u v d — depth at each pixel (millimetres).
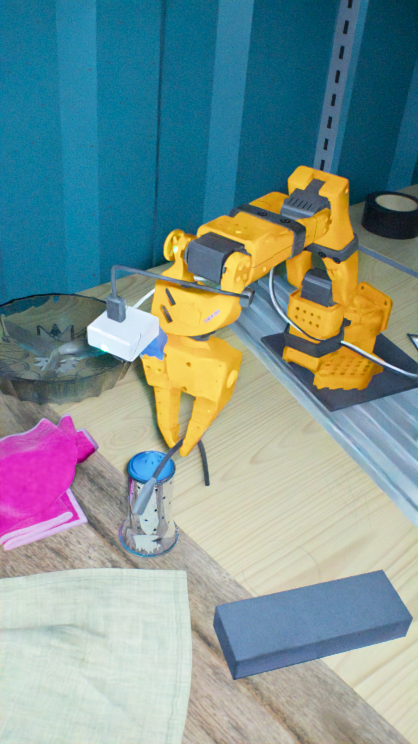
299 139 1321
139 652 550
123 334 474
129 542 628
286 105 1201
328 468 740
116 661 541
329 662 558
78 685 521
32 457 670
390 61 1334
